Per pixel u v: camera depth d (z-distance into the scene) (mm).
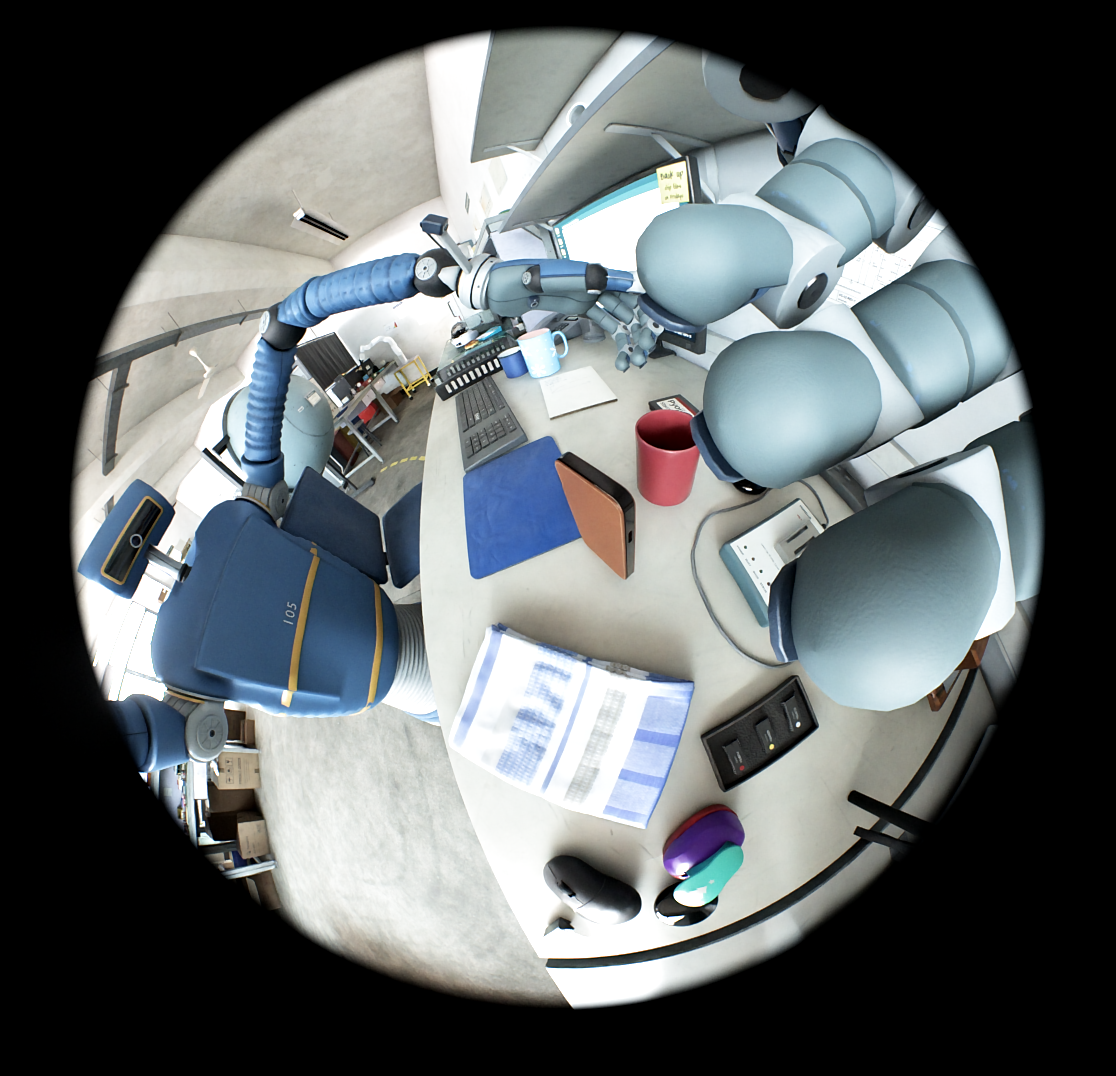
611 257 332
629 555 212
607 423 428
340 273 173
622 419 424
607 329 314
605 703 187
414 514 908
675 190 121
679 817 104
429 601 319
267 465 315
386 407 2786
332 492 699
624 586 263
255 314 996
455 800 567
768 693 147
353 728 810
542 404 529
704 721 158
